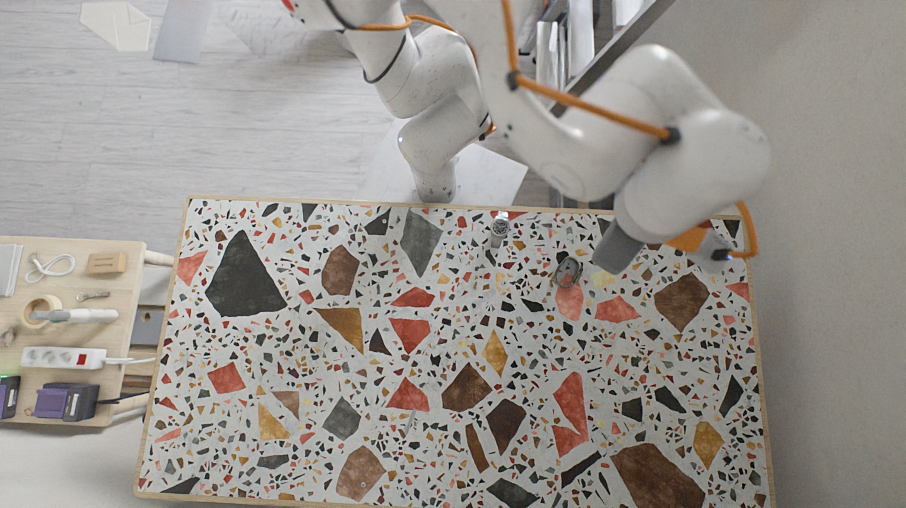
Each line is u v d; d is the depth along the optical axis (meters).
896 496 0.590
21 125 1.737
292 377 0.742
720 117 0.282
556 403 0.726
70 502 0.719
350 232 0.795
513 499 0.696
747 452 0.705
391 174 0.946
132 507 0.711
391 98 0.567
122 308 1.153
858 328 0.655
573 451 0.710
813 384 0.733
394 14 0.493
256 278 0.780
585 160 0.284
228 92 1.753
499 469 0.706
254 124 1.721
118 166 1.692
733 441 0.709
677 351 0.741
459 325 0.756
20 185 1.682
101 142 1.715
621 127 0.284
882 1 0.639
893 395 0.599
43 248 1.192
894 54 0.618
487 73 0.308
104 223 1.643
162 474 0.713
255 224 0.801
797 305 0.774
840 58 0.707
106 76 1.778
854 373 0.659
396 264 0.781
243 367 0.747
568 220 0.793
